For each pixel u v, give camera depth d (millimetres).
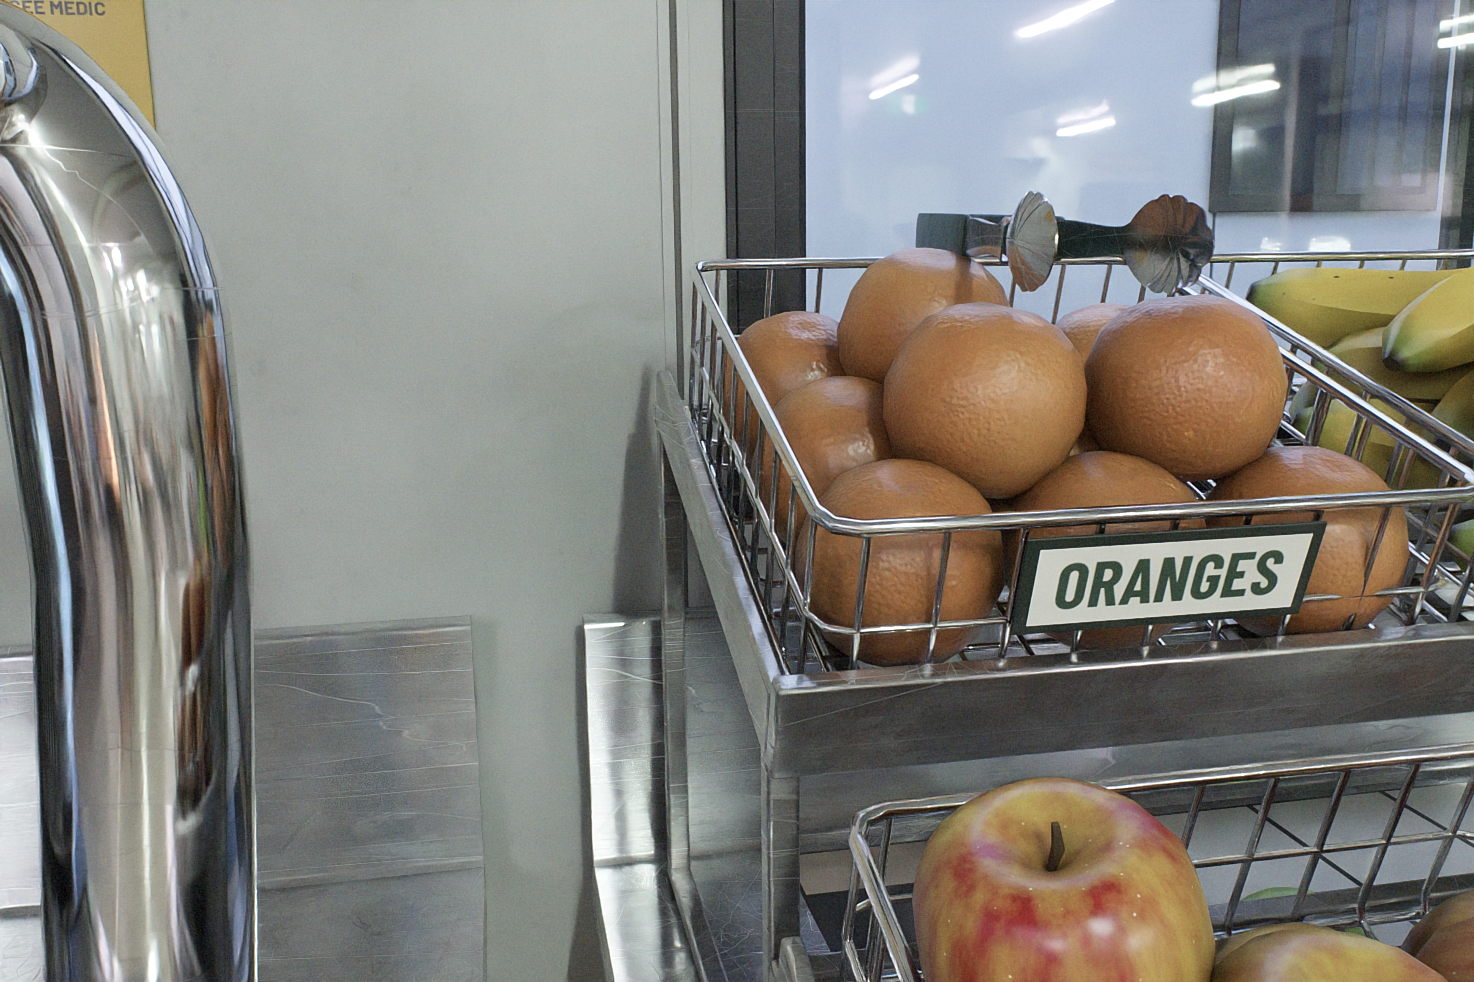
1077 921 278
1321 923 452
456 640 710
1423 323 554
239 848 370
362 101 674
